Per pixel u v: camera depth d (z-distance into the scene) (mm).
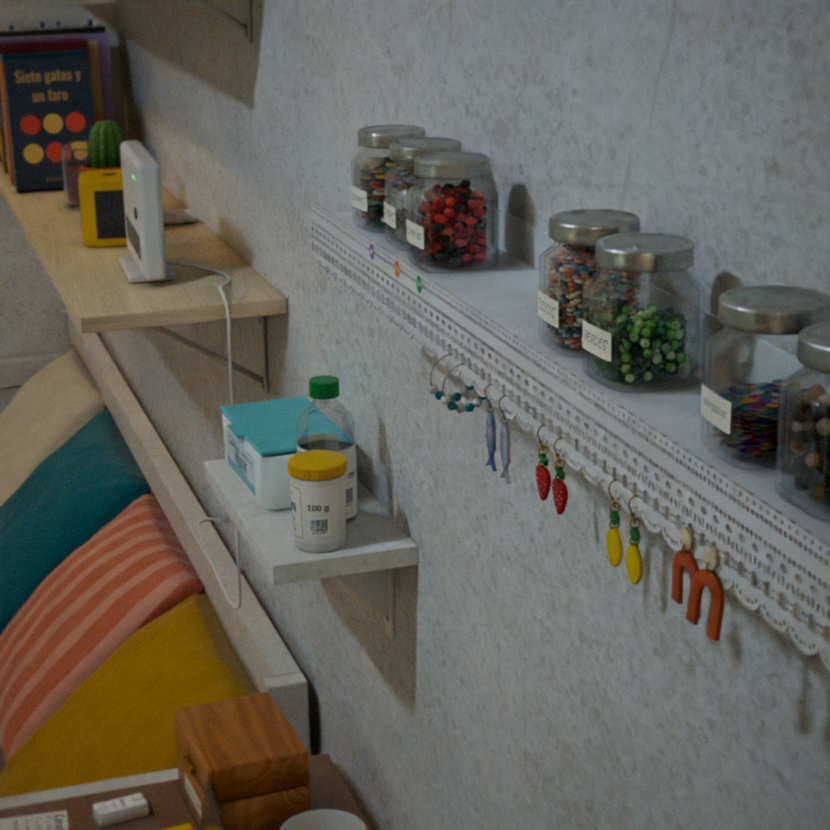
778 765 991
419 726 1692
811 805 960
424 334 1204
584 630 1252
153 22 2660
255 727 1877
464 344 1125
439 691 1615
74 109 2699
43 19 2886
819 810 952
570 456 973
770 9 905
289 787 1831
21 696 2605
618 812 1229
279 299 2011
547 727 1349
